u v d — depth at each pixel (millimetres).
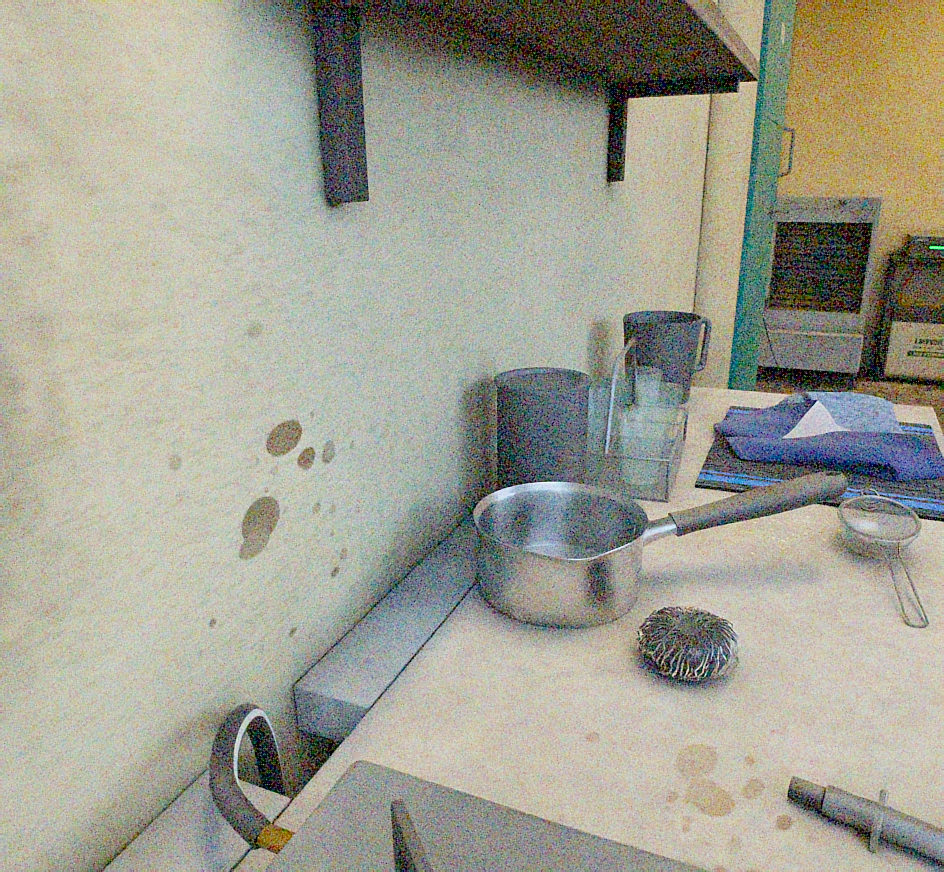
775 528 808
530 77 867
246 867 423
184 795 474
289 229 510
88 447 386
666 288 1804
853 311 4654
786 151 4603
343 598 630
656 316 1286
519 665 591
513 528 751
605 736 517
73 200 361
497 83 787
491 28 695
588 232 1155
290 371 528
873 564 732
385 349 643
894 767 485
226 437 477
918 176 4373
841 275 4306
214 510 476
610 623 644
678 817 451
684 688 563
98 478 394
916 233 4382
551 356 1065
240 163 460
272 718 559
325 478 583
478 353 826
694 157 1931
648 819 450
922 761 489
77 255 367
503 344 891
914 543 771
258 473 510
